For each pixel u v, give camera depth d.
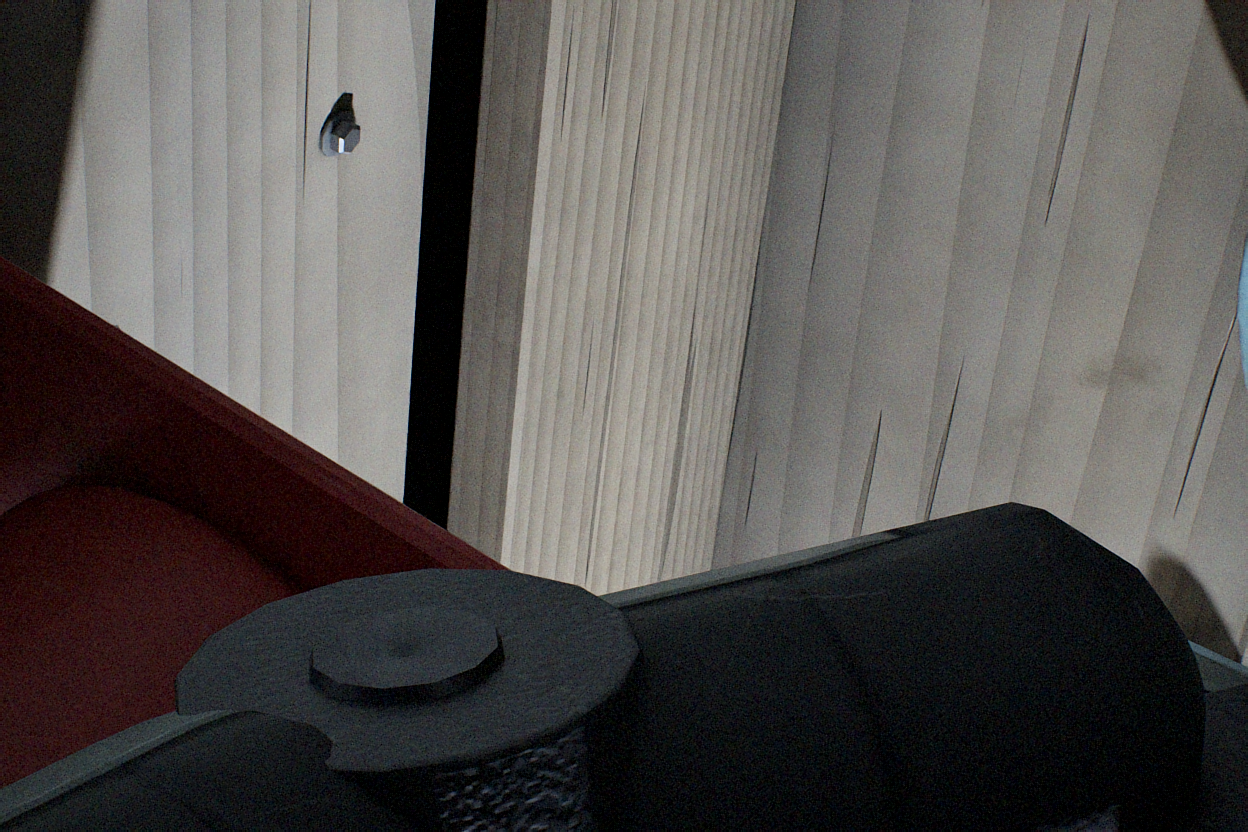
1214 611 0.673
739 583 0.106
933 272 0.680
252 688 0.100
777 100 0.681
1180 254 0.633
